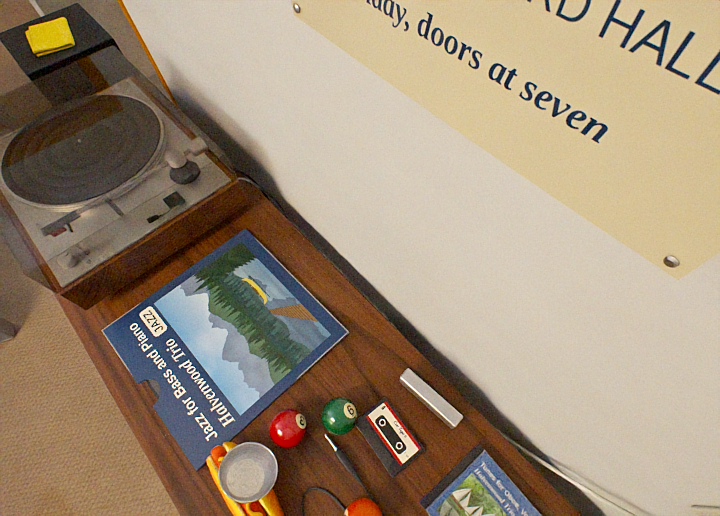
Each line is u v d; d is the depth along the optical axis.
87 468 1.257
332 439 0.629
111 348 0.704
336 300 0.745
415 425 0.638
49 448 1.286
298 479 0.603
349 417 0.597
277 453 0.620
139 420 0.646
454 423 0.600
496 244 0.390
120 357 0.689
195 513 0.583
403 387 0.667
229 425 0.634
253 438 0.631
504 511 0.572
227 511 0.583
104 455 1.275
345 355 0.694
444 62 0.294
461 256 0.456
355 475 0.595
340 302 0.743
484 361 0.596
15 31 0.984
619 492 0.521
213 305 0.735
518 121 0.276
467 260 0.451
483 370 0.621
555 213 0.307
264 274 0.765
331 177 0.608
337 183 0.605
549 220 0.316
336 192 0.631
